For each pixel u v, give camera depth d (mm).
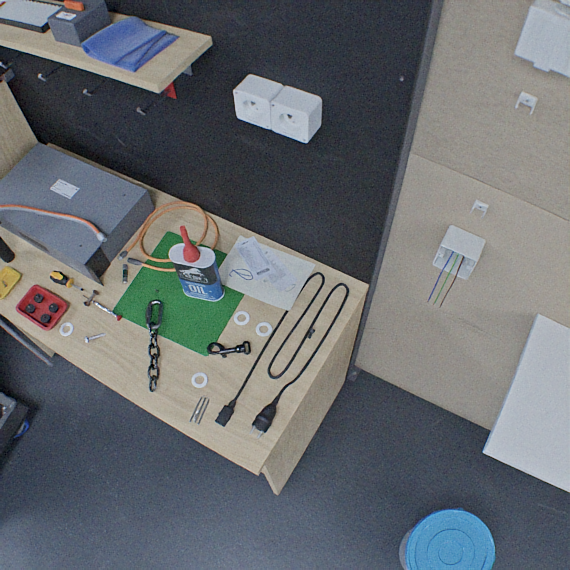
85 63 828
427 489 1777
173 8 830
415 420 1905
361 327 1587
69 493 1781
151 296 1275
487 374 1521
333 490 1788
